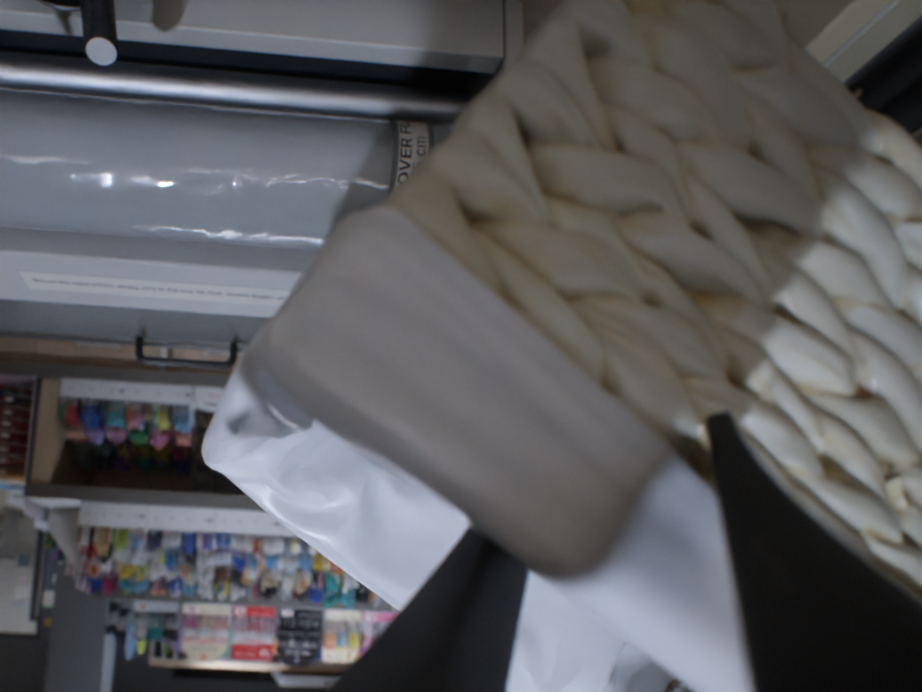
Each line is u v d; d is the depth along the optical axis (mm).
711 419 97
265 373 95
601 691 237
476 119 99
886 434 114
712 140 109
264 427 138
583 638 238
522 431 90
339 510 232
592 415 93
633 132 105
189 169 373
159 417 1920
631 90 107
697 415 105
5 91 371
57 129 364
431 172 96
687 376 108
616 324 102
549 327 98
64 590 4316
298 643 2144
